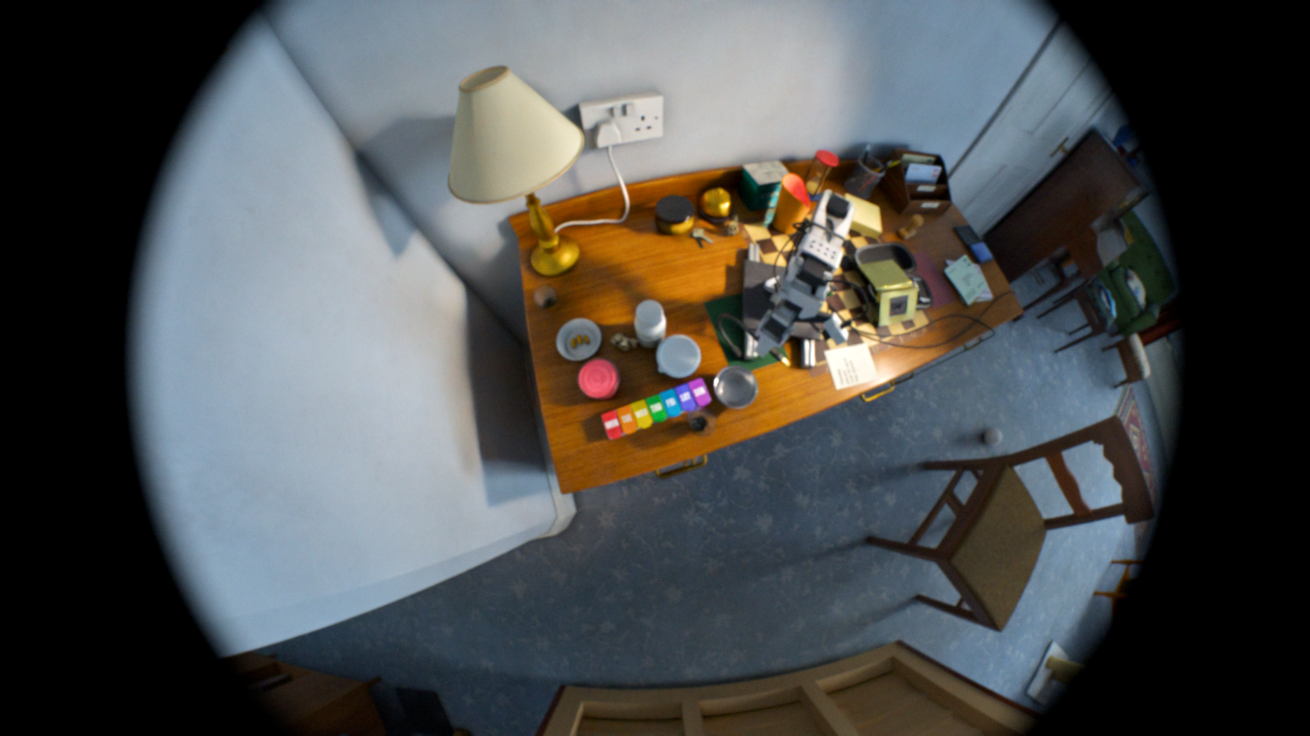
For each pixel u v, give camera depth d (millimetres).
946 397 1288
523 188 374
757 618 994
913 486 1148
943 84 487
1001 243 1352
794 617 986
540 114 343
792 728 602
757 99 529
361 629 886
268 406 188
